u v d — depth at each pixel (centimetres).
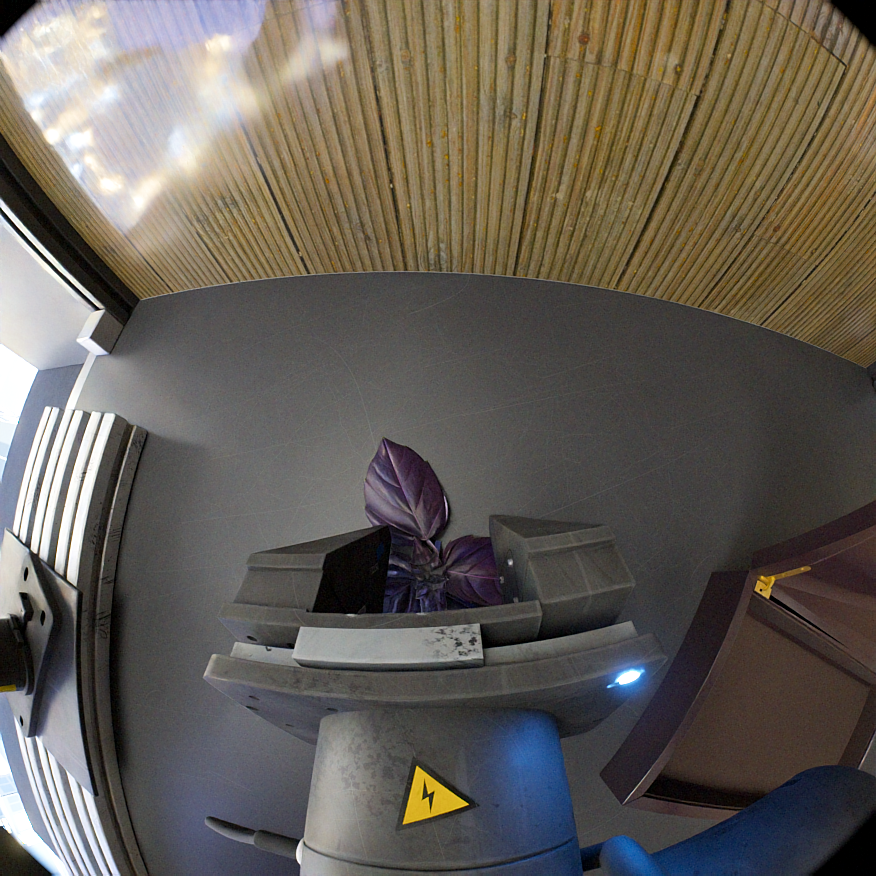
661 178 14.6
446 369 22.5
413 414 21.4
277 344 24.3
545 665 5.2
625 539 17.7
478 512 18.9
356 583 10.7
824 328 19.5
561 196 17.9
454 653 5.7
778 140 8.3
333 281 26.5
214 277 27.1
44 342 105.6
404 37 9.4
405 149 16.1
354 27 8.7
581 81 10.5
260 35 8.3
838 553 7.8
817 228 11.7
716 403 20.5
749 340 22.5
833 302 16.4
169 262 24.5
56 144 9.0
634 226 18.6
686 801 8.1
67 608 12.6
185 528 19.3
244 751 13.5
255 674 5.3
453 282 25.5
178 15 5.3
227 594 17.6
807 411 19.5
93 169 12.9
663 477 18.8
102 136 10.7
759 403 20.2
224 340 25.1
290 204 20.0
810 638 11.1
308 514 19.4
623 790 9.6
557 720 6.4
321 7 7.4
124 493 19.7
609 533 8.0
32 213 12.3
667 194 15.4
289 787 12.5
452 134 15.0
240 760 13.1
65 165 11.2
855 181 6.6
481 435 20.6
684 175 13.7
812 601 10.4
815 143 6.7
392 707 5.2
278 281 27.2
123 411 23.4
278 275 27.2
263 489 20.1
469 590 15.3
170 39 6.5
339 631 6.3
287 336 24.6
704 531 17.3
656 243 19.4
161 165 14.8
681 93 9.1
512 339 23.2
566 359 22.4
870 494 15.5
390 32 9.1
